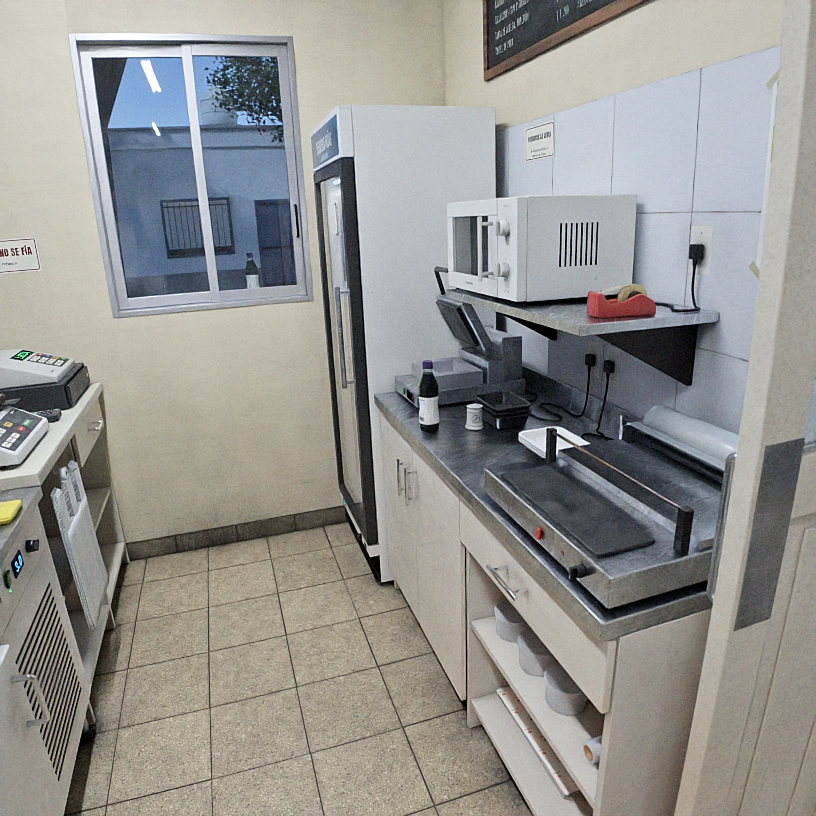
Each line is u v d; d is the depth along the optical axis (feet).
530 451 5.584
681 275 4.876
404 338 7.593
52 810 4.344
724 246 4.402
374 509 8.155
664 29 4.636
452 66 8.600
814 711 3.400
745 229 4.195
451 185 7.223
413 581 7.228
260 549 9.718
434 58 8.799
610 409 6.006
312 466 10.047
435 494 5.929
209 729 6.169
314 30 8.177
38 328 8.137
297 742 5.988
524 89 6.815
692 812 3.210
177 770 5.672
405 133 6.875
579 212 4.999
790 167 2.183
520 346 7.102
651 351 4.701
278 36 8.046
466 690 6.093
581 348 6.441
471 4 7.743
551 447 4.666
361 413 7.695
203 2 7.647
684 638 3.445
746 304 4.286
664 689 3.526
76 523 6.243
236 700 6.566
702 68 4.324
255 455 9.676
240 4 7.793
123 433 8.913
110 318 8.408
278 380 9.450
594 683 3.457
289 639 7.553
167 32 7.619
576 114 5.918
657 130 4.881
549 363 7.131
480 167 7.273
